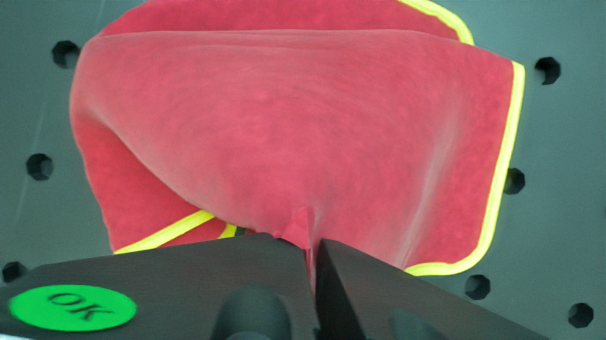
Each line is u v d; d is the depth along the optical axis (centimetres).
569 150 20.6
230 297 5.4
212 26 19.4
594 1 20.0
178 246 7.0
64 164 20.4
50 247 20.7
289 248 8.3
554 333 21.3
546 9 20.0
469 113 19.0
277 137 10.5
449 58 17.9
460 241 20.7
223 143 11.0
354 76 14.2
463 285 21.1
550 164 20.6
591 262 21.1
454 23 19.9
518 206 20.8
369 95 13.8
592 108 20.4
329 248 9.0
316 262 9.9
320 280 9.0
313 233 9.9
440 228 20.2
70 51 21.1
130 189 20.0
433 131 15.4
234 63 13.8
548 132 20.5
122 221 19.9
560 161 20.6
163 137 13.1
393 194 12.6
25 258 20.7
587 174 20.7
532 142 20.5
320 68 14.1
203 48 14.9
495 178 20.5
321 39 16.4
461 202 20.4
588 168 20.7
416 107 15.0
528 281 21.1
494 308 21.2
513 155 20.6
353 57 15.3
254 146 10.4
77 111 17.6
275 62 14.0
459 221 20.5
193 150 11.9
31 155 20.3
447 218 20.3
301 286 6.2
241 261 6.9
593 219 20.9
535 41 20.1
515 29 20.1
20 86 20.0
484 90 19.3
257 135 10.7
